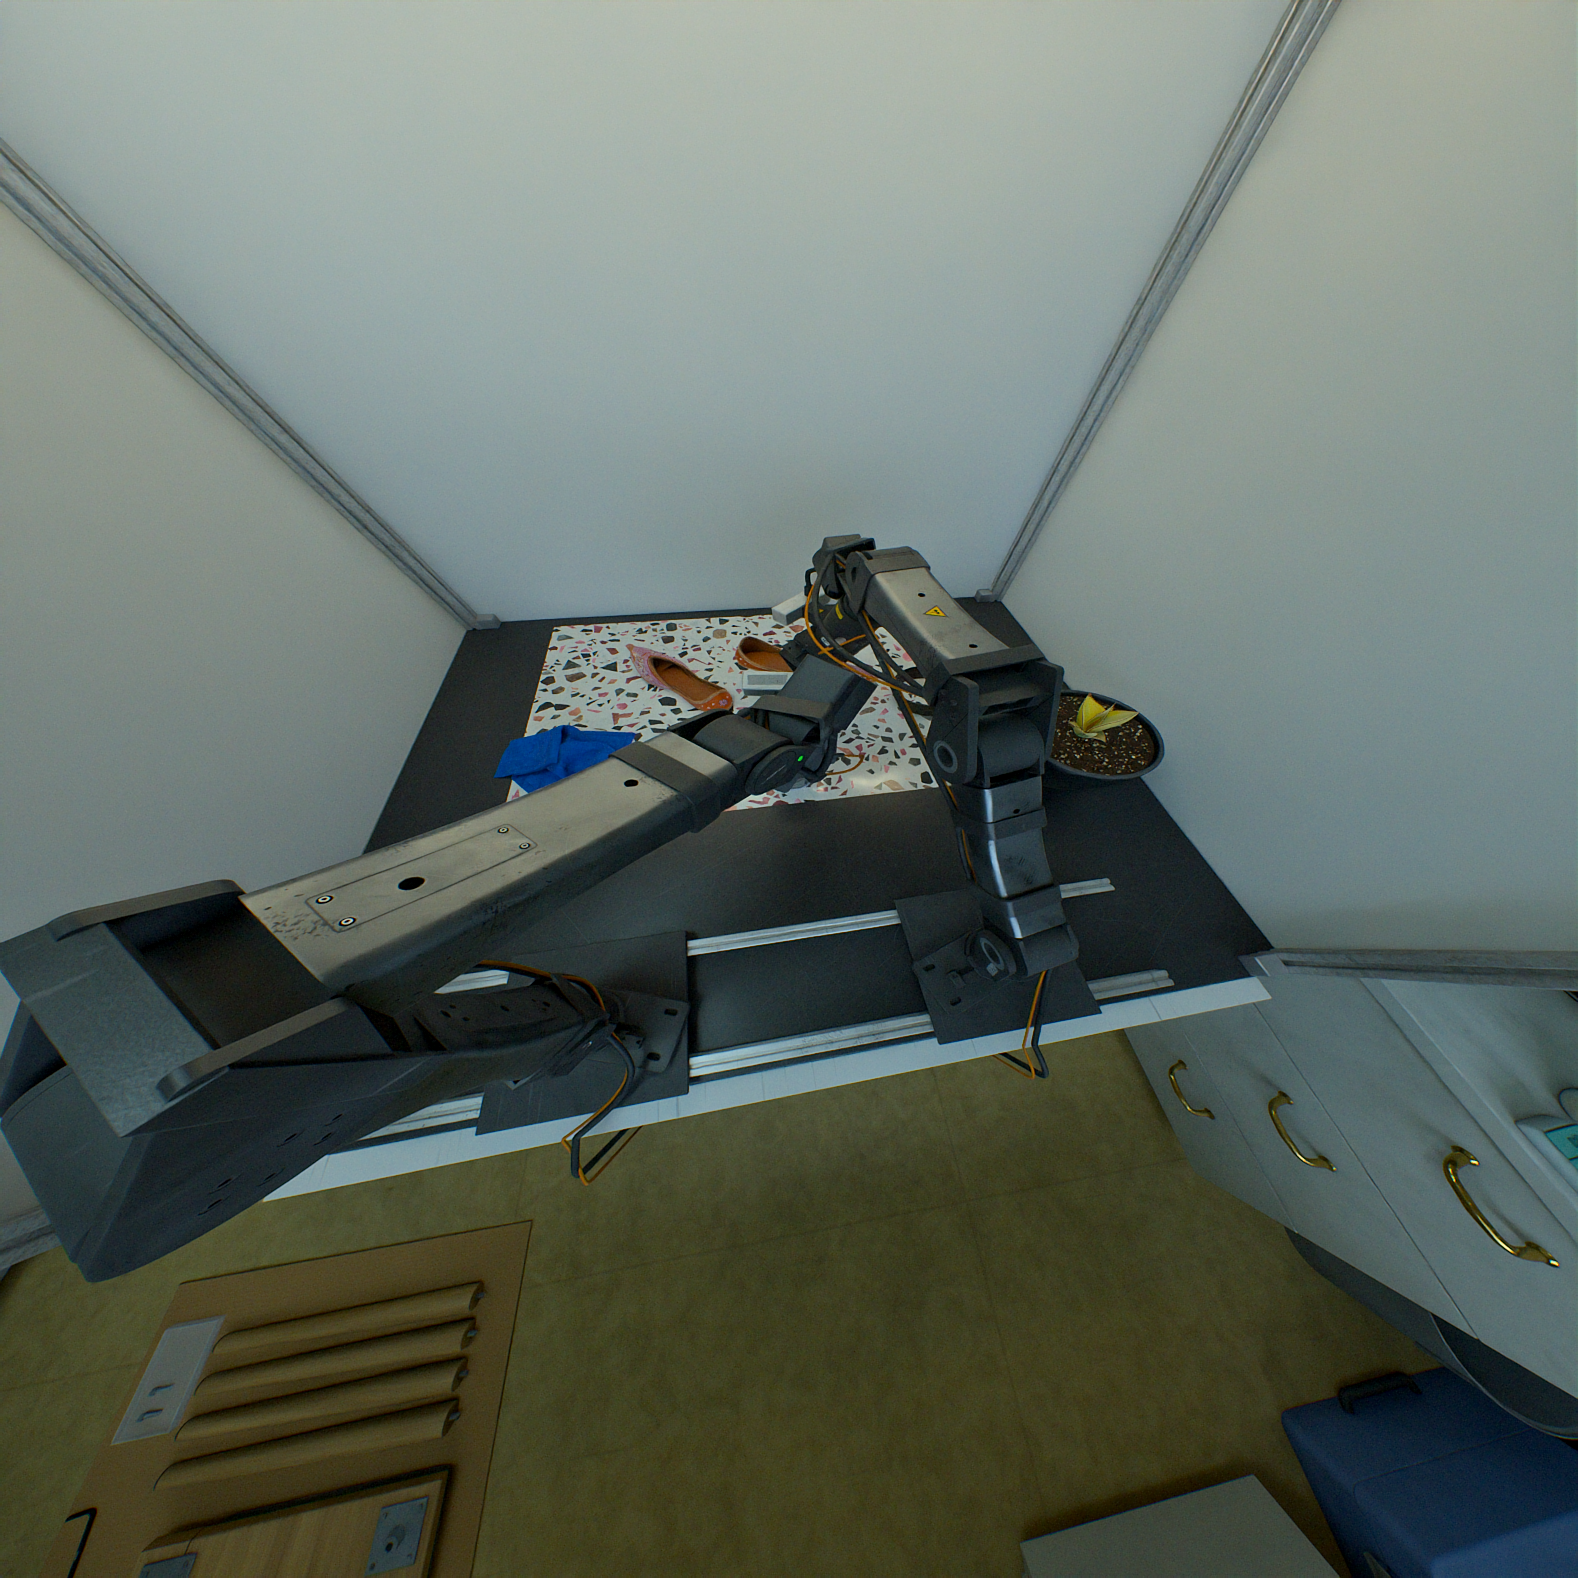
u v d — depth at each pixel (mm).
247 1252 820
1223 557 537
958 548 889
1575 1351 453
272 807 486
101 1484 668
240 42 334
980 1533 679
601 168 409
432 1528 637
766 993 499
